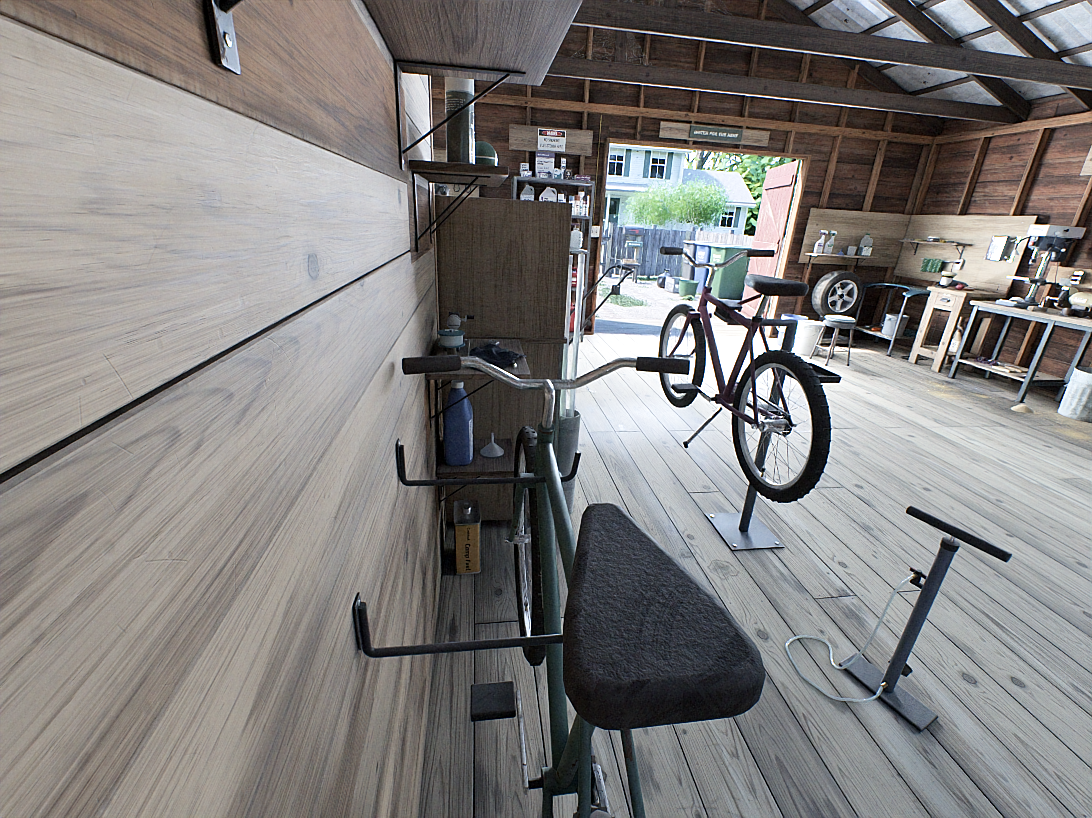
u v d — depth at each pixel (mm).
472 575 1921
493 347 1549
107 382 194
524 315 1860
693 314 2079
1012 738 1392
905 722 1426
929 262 5708
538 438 1016
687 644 369
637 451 3036
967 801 1229
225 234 286
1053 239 4295
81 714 179
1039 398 4518
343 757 524
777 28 3177
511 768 1255
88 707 182
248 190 315
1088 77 3584
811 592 1927
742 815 1178
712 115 5284
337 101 516
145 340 216
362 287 629
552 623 934
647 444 3139
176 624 237
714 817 1171
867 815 1190
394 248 873
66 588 173
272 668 347
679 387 1972
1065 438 3607
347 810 536
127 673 203
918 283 6050
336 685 501
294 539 391
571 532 785
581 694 338
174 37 236
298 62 403
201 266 261
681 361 942
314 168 444
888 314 5900
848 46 3278
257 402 327
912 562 2136
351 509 568
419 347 1241
